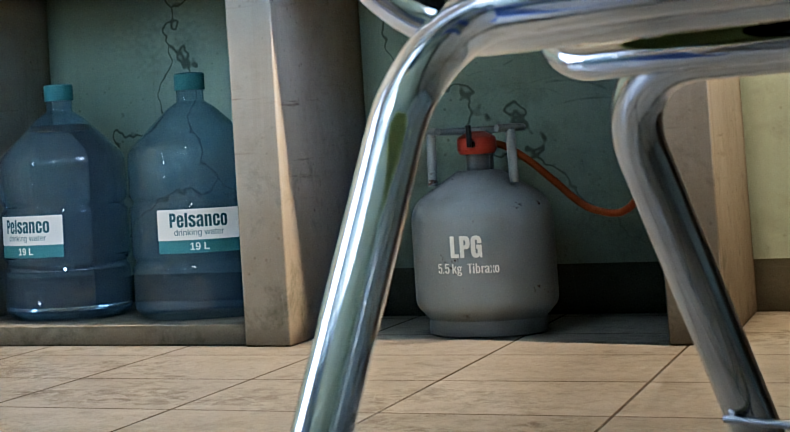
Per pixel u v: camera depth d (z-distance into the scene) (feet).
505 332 9.453
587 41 2.450
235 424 6.838
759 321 9.529
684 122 8.636
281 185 9.671
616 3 2.250
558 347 8.839
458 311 9.485
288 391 7.735
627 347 8.667
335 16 10.801
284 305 9.639
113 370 8.954
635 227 10.410
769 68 2.592
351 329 2.432
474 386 7.547
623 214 9.560
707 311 2.968
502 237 9.410
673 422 6.275
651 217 2.933
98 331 10.271
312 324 9.968
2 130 11.661
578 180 10.578
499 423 6.482
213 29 11.773
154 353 9.672
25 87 12.007
